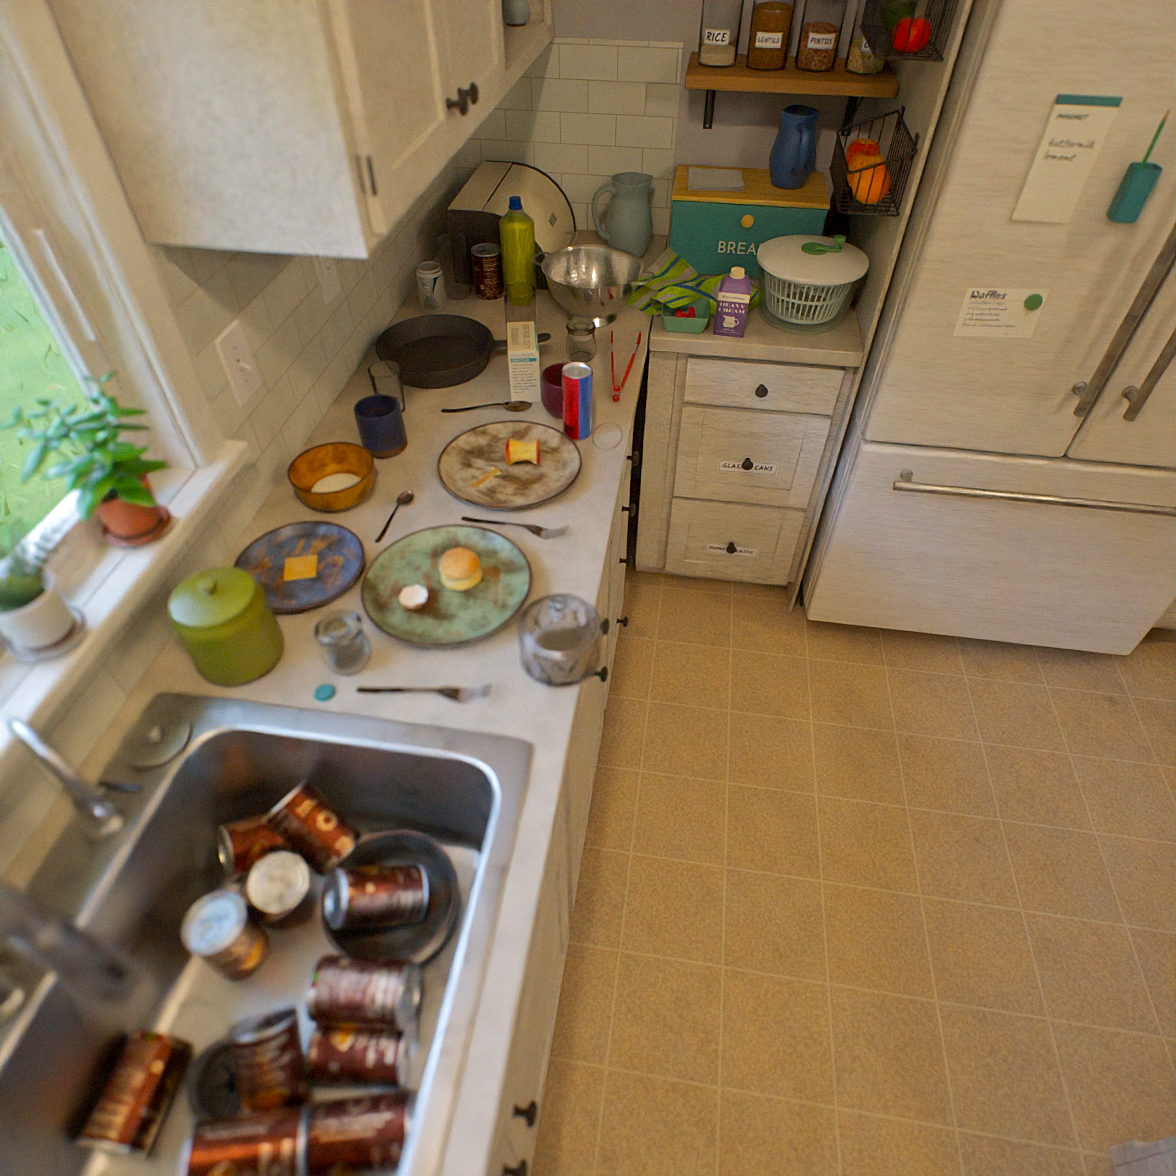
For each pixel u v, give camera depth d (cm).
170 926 100.4
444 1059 76.6
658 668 225.9
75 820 94.2
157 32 83.8
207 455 117.7
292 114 87.7
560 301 177.9
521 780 98.3
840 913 176.3
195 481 115.9
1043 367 159.8
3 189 86.0
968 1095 151.6
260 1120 81.2
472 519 133.9
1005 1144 146.0
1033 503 177.6
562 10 188.3
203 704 106.4
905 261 159.2
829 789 198.4
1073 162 132.4
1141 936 173.0
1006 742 208.6
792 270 170.9
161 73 86.7
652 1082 152.9
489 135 210.3
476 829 112.5
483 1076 75.7
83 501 97.1
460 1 118.7
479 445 148.1
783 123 183.9
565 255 185.8
